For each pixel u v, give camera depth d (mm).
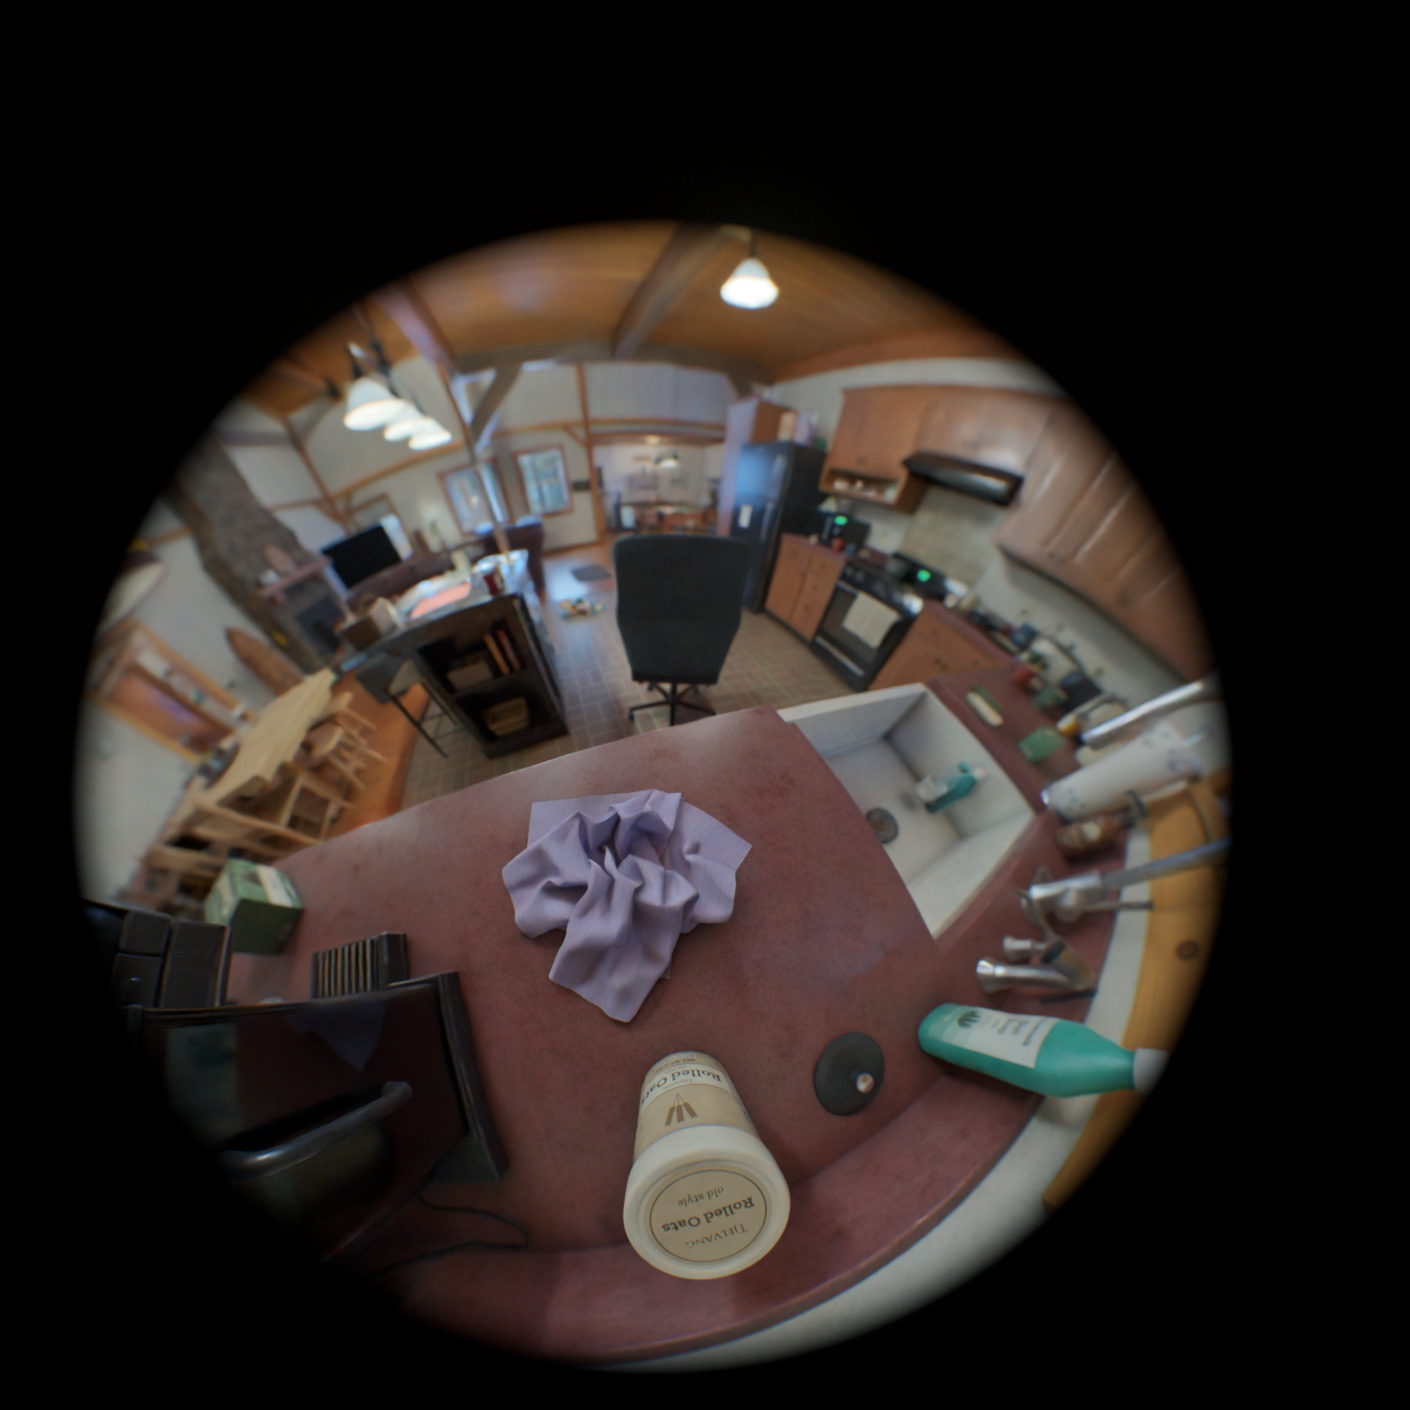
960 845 512
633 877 275
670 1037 205
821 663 2061
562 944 242
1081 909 133
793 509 1560
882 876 273
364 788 1468
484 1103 154
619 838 283
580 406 2480
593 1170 132
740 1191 64
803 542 1608
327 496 1891
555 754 1547
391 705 1999
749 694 1799
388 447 1863
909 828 567
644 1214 59
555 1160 136
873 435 776
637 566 612
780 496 1455
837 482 1259
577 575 3558
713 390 2498
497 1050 192
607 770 366
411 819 332
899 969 215
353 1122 53
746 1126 101
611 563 3906
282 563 1396
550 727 1526
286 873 275
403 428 414
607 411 2664
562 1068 187
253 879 196
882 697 515
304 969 202
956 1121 89
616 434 3085
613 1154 142
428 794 1428
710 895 270
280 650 1779
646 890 259
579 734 1625
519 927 253
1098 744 127
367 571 2997
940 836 547
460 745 1632
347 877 280
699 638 908
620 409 2672
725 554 554
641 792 344
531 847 289
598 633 2339
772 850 300
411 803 1397
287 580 1476
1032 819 329
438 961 235
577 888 281
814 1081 168
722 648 982
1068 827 241
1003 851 308
